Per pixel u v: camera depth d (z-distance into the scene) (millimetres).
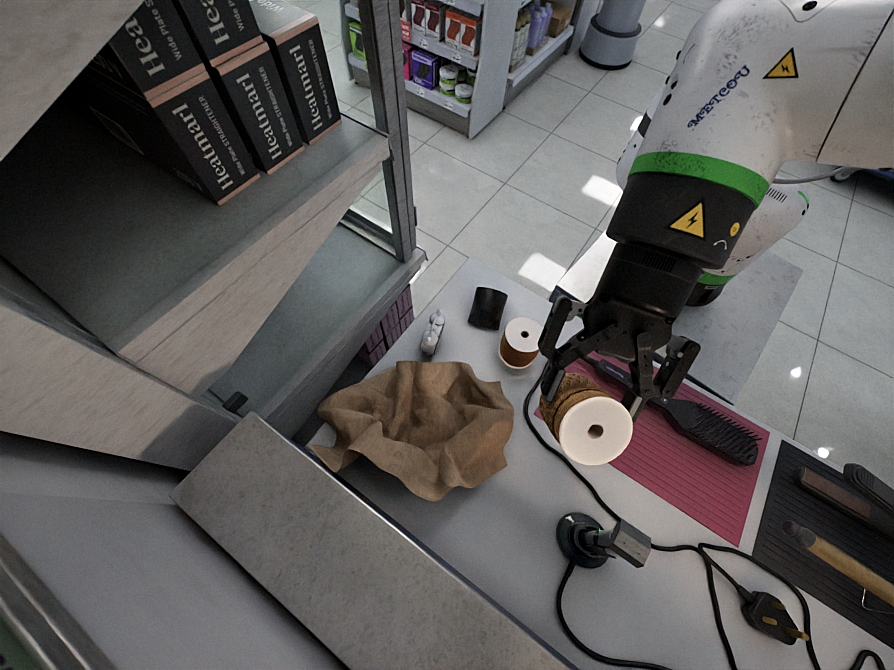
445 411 601
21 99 212
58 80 220
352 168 471
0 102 206
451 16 1910
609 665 490
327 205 468
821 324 1836
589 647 498
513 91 2497
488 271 775
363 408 620
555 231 2037
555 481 592
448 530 554
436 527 555
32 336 263
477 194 2140
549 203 2133
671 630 510
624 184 702
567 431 341
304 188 447
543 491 584
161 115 335
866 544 568
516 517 566
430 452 602
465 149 2315
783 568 549
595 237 2030
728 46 254
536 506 574
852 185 2323
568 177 2240
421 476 544
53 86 220
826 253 2053
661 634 508
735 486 599
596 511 575
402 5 2019
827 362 1740
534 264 1927
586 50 2795
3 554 171
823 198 2256
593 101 2609
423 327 708
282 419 660
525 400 651
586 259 824
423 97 2294
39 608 161
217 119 376
